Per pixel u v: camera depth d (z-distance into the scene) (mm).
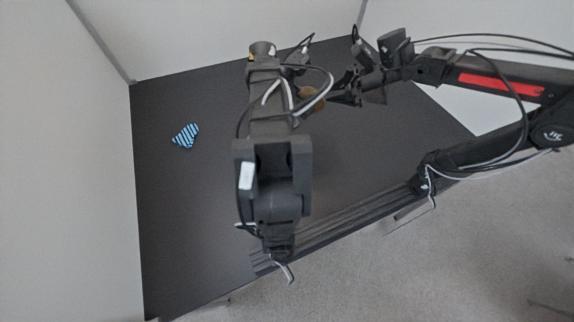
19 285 299
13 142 363
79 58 663
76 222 432
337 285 1268
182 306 544
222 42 1030
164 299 551
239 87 1006
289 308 1201
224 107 932
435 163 580
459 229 1466
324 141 843
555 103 356
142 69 980
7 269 292
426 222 1487
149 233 639
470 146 499
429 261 1351
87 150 545
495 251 1393
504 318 1200
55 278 351
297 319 1175
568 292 1277
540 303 1203
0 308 271
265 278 1278
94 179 532
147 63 969
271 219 258
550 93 353
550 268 1346
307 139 226
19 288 298
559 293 1273
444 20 843
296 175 234
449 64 425
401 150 828
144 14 828
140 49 915
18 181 349
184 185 726
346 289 1258
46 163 412
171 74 1046
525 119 356
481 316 1202
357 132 873
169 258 603
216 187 725
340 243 1397
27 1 523
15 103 393
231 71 1070
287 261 606
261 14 1002
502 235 1451
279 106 281
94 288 418
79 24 740
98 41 824
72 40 660
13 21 457
